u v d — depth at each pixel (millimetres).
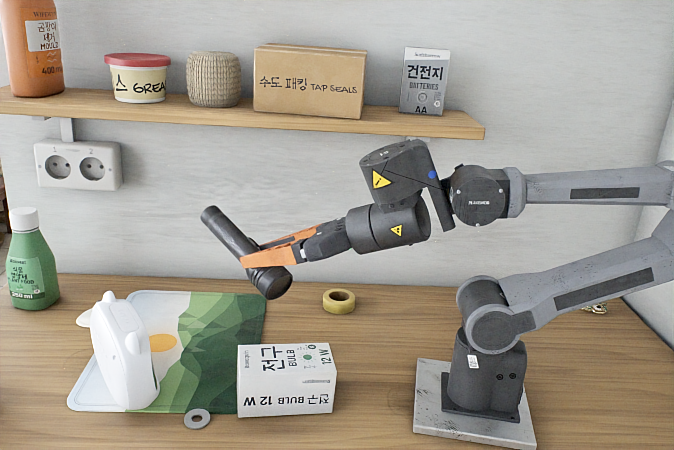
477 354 684
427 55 837
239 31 872
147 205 969
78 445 638
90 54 874
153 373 668
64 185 908
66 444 638
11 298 883
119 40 868
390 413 721
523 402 740
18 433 648
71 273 1008
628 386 806
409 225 627
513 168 628
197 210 977
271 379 677
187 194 965
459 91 924
